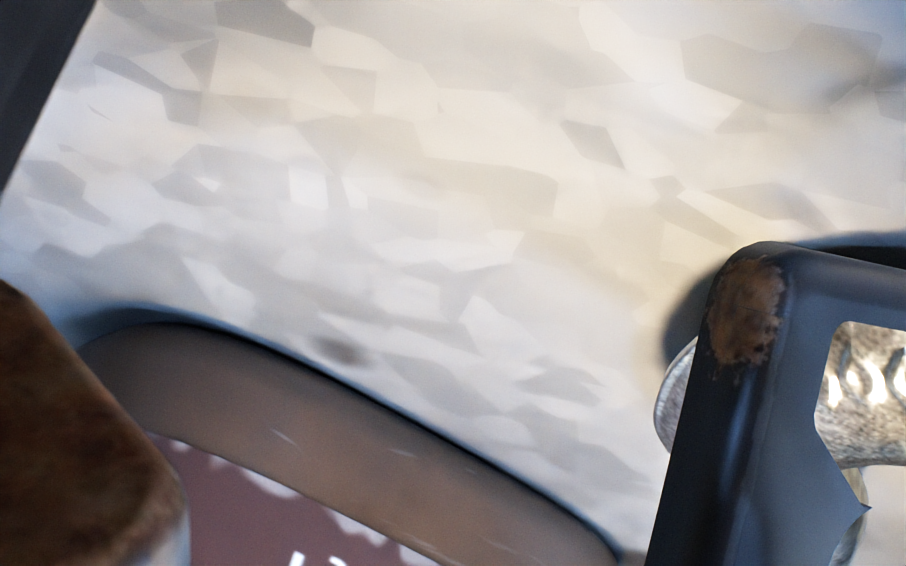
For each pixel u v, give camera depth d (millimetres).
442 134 221
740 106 198
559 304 251
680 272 233
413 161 229
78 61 231
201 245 268
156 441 280
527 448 299
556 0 191
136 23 219
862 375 212
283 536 282
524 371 273
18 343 85
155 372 285
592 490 307
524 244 239
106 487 78
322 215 249
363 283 263
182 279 281
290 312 280
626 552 328
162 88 231
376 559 289
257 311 283
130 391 285
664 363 257
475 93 211
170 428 281
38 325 86
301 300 275
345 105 222
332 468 289
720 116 200
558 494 313
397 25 204
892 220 208
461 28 200
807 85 190
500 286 252
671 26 189
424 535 295
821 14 179
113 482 78
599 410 278
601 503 311
